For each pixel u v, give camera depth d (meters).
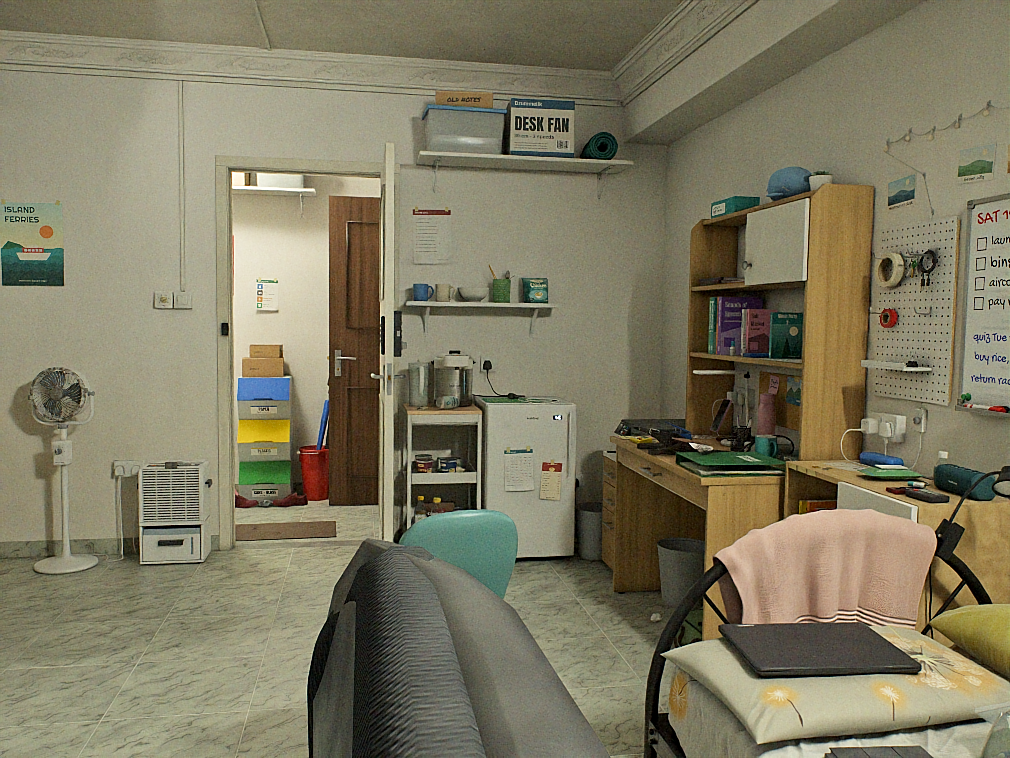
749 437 3.395
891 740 1.561
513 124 4.332
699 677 1.740
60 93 4.194
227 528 4.479
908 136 2.662
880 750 1.503
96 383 4.322
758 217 3.132
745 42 3.232
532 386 4.728
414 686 0.167
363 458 5.582
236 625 3.400
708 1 3.423
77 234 4.255
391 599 0.222
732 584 2.011
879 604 2.033
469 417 4.246
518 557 4.281
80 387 4.093
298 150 4.414
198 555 4.231
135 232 4.302
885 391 2.759
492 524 1.884
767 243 3.064
